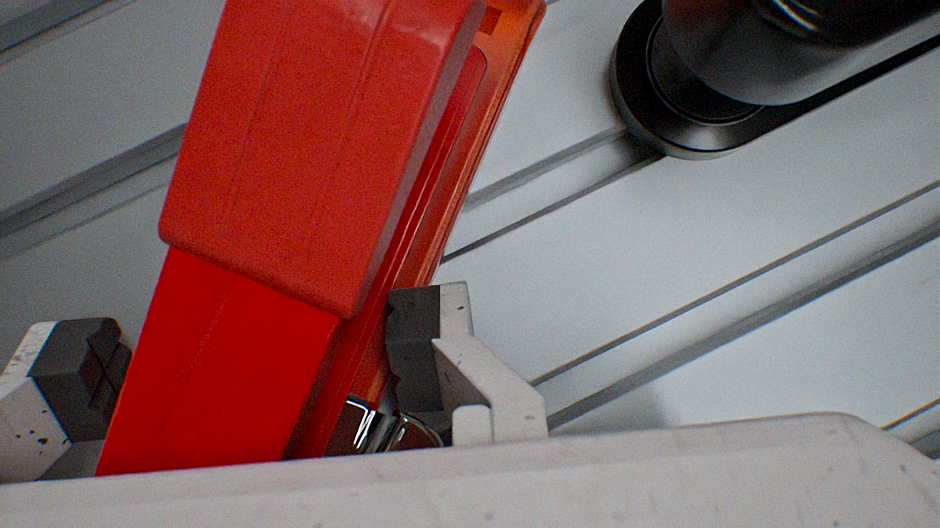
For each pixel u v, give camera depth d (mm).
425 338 137
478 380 126
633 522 94
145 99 175
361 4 112
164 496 104
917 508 91
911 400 168
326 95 114
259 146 117
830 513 92
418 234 159
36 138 175
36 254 172
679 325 182
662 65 165
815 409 168
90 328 149
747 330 170
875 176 173
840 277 173
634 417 168
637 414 168
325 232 118
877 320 170
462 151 161
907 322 170
